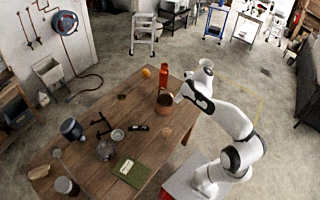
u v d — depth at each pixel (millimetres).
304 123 2384
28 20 1607
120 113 1296
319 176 1721
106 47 3455
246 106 2566
